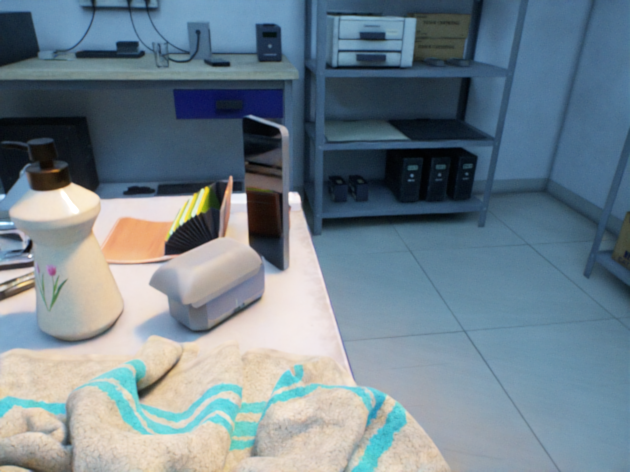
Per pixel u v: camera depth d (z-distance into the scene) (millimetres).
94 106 2332
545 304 1836
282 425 307
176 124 2430
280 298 491
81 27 2173
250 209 556
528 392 1414
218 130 2476
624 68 2292
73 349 414
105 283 423
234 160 2561
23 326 441
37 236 376
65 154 2166
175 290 400
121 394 288
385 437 317
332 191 2431
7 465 263
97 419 265
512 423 1309
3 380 363
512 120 2706
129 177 2514
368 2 2313
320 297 494
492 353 1569
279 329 445
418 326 1692
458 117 2643
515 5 2425
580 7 2481
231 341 379
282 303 483
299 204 693
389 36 2001
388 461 307
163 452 251
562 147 2770
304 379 354
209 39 2056
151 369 336
